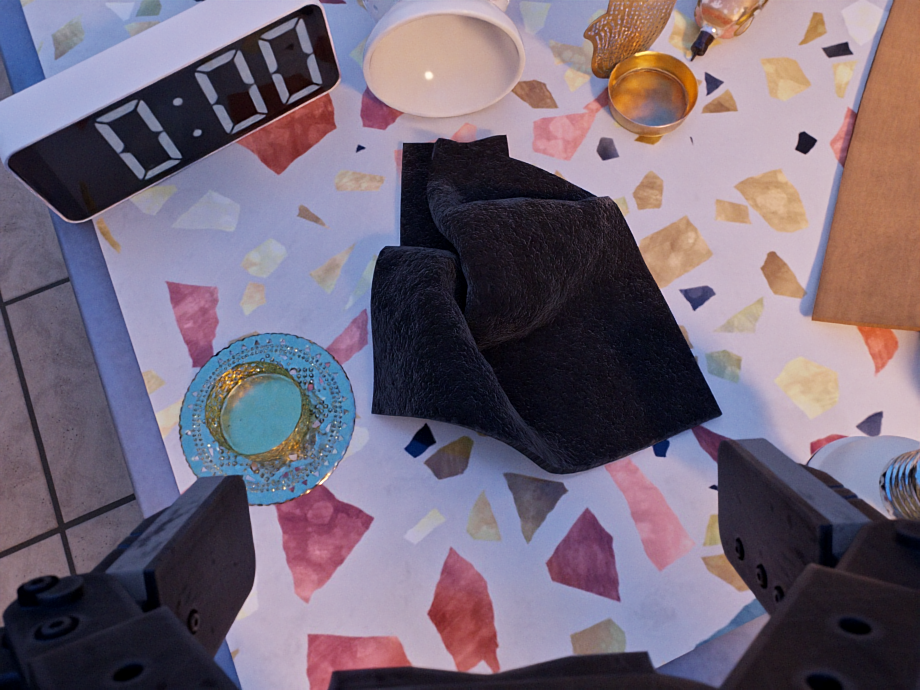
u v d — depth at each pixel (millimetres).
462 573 312
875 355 338
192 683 60
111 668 63
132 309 354
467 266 316
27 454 1152
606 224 342
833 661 56
